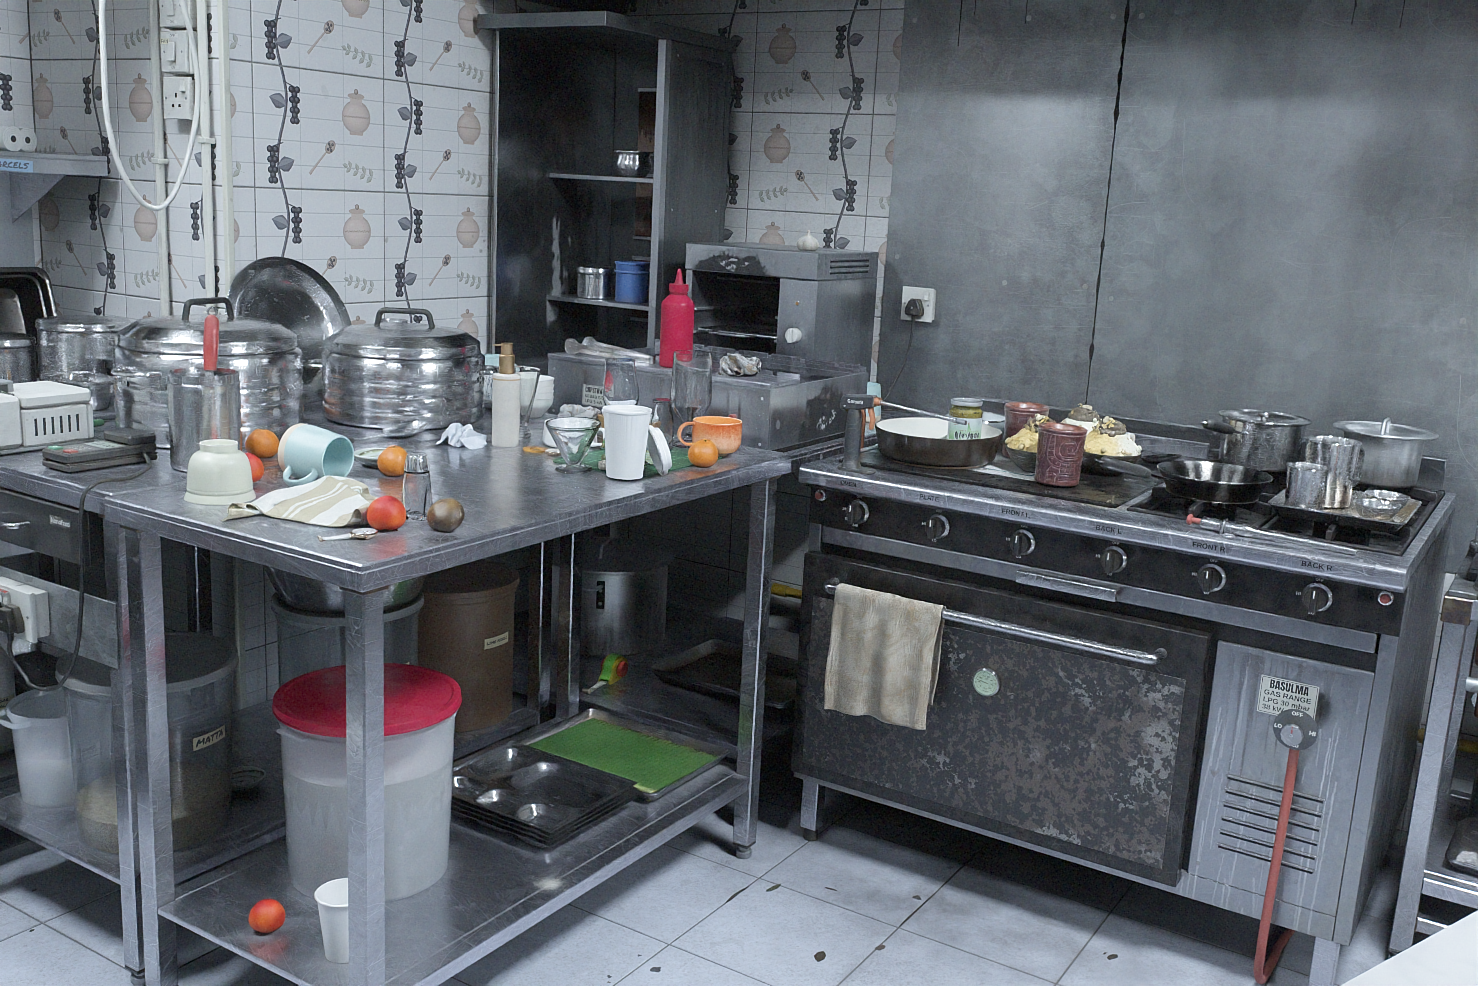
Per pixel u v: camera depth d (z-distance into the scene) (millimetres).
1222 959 2722
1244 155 3205
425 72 3448
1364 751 2435
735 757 3144
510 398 2743
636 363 3150
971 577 2803
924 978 2599
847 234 3791
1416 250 3044
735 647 3707
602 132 4005
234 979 2477
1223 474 2772
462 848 2587
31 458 2432
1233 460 2991
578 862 2558
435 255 3576
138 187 3179
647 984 2531
